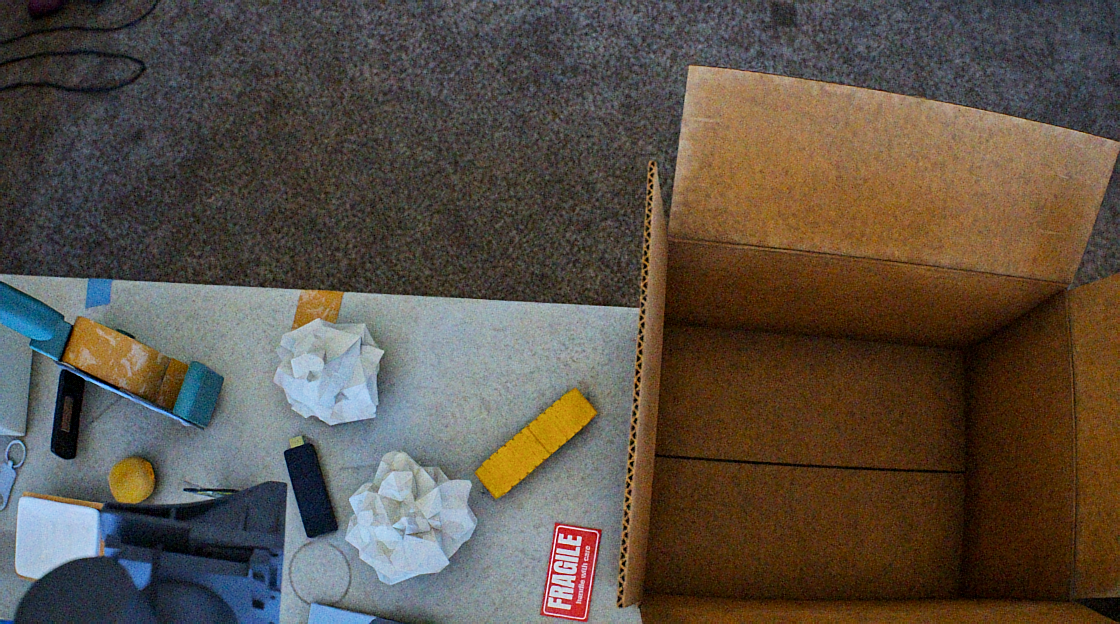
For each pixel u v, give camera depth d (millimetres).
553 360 805
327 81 1753
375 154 1702
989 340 738
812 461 768
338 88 1749
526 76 1751
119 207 1669
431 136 1708
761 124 545
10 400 749
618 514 761
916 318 716
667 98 1738
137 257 1634
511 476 755
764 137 551
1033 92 1763
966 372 787
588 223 1648
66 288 828
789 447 772
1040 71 1788
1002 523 663
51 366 801
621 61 1769
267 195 1671
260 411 789
